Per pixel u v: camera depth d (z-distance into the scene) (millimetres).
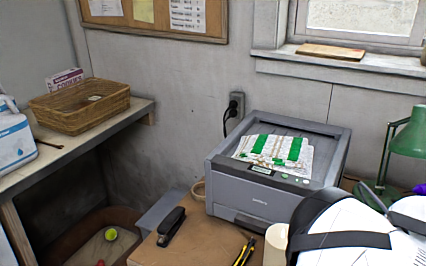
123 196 2132
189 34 1370
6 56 1441
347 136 1127
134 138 1835
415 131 811
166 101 1608
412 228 371
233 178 988
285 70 1244
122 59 1620
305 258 381
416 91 1071
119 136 1887
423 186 976
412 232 393
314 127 1189
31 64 1550
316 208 401
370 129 1211
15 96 1514
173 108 1607
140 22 1460
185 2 1316
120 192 2128
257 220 1010
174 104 1593
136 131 1802
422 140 795
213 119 1524
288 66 1232
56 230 1892
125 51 1589
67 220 1950
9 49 1446
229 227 1076
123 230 1983
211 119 1529
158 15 1401
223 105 1464
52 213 1841
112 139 1928
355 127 1234
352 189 1220
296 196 910
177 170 1788
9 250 1099
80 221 1924
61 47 1672
